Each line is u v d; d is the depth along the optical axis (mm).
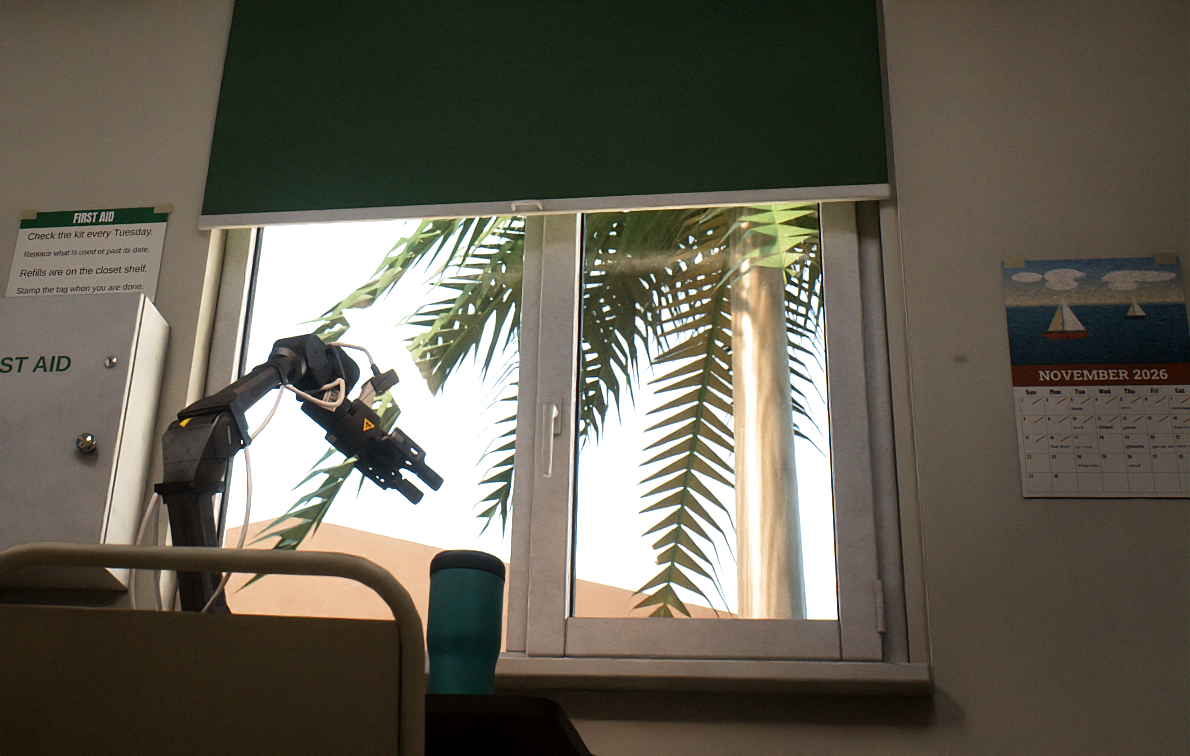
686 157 3445
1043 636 2865
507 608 3165
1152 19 3389
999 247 3224
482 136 3577
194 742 1764
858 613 2999
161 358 3478
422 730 1732
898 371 3147
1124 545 2909
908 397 3119
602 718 2957
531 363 3396
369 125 3654
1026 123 3338
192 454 2479
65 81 3921
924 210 3294
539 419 3310
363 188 3578
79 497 3218
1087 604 2875
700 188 3404
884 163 3342
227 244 3692
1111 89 3334
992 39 3446
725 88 3505
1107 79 3346
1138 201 3208
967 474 3027
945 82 3421
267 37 3837
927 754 2815
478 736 1944
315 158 3642
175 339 3519
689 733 2913
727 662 2887
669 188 3419
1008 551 2946
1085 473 2978
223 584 2409
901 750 2826
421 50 3724
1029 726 2802
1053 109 3340
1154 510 2926
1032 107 3352
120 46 3937
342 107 3692
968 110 3379
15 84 3950
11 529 3216
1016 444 3034
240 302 3613
